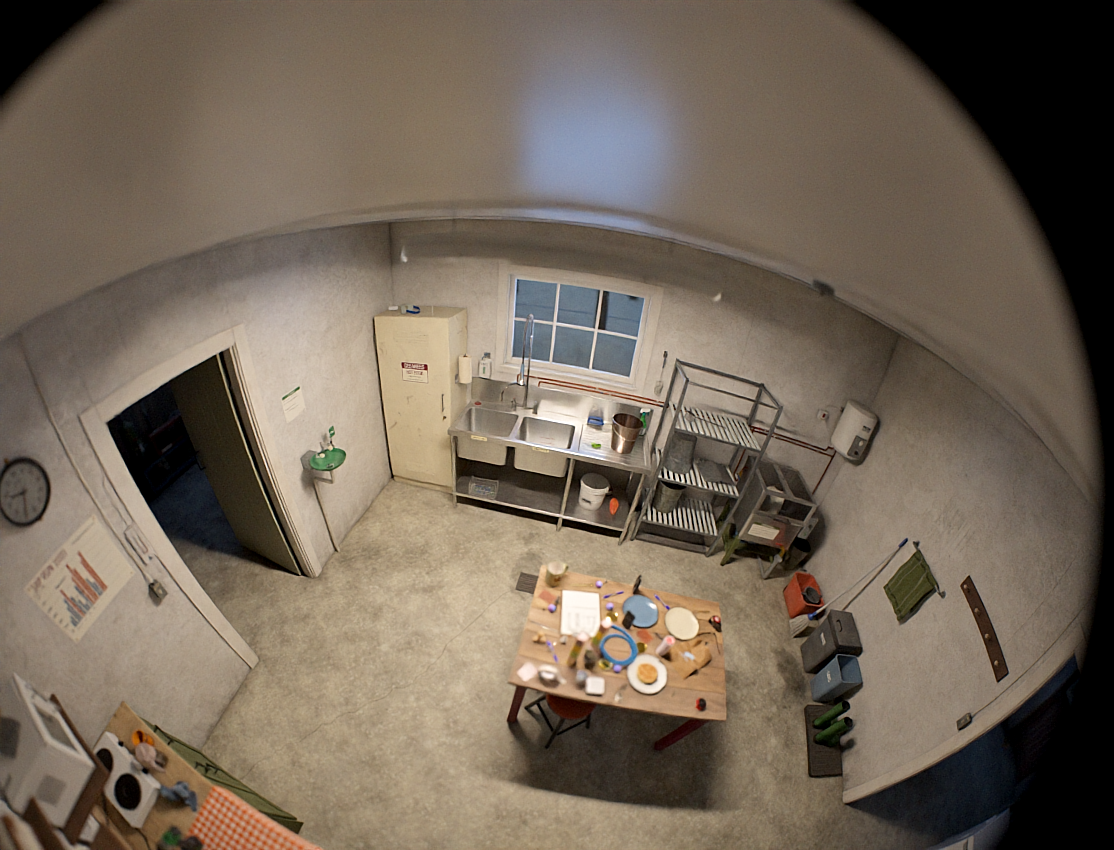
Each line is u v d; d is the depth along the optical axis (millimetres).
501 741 2090
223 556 3154
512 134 190
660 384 2906
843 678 1914
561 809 1731
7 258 81
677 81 69
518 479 3795
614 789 1801
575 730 2133
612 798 1756
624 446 2911
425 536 3464
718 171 176
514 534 3505
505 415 3451
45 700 675
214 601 2757
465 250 1250
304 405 2475
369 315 2925
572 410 3370
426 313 2896
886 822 946
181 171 138
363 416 3279
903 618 1484
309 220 1011
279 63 58
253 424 2070
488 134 192
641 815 1643
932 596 1236
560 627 1920
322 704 2211
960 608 941
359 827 1603
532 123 161
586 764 1948
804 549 3004
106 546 1191
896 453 1836
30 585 780
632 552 3338
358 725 2125
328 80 83
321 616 2759
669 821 1580
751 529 2836
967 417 1004
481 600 2943
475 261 2774
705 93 71
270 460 2259
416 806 1744
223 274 1478
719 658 1714
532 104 127
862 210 107
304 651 2511
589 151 215
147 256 587
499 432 3578
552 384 3295
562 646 1836
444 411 3300
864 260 230
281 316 2005
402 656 2546
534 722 2188
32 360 670
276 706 2151
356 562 3200
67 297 579
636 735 2070
